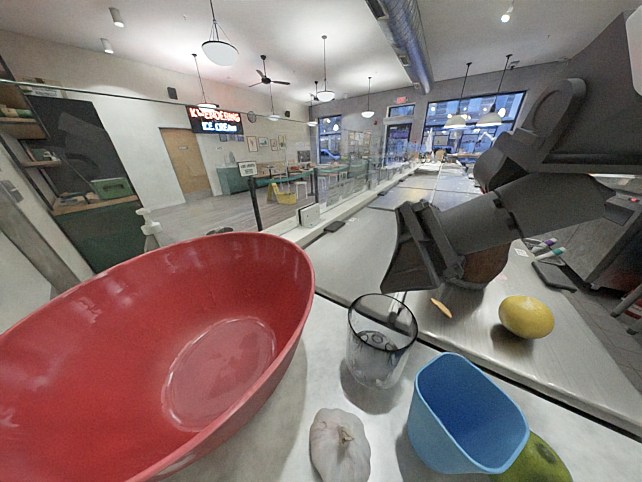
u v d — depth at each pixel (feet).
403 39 8.525
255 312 1.014
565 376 0.719
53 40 8.882
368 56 13.173
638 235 3.786
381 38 10.974
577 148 0.345
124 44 9.899
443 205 3.111
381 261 1.603
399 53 9.838
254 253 1.002
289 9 8.399
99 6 7.243
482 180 0.659
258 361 0.792
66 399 0.464
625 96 0.250
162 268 0.854
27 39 8.314
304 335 0.924
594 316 4.011
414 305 1.132
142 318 0.763
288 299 0.891
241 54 12.115
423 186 4.766
